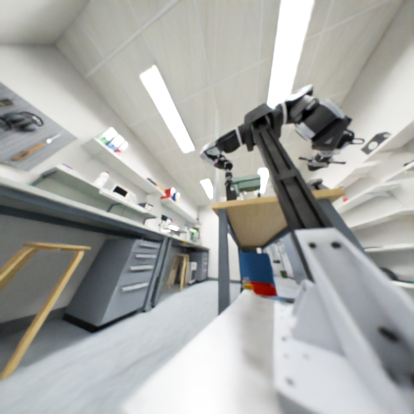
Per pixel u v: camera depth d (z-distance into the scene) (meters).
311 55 1.140
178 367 0.112
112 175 1.540
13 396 0.440
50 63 1.111
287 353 0.124
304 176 2.465
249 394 0.093
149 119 1.752
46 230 0.966
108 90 1.462
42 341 0.710
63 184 1.094
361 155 1.321
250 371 0.112
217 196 0.712
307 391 0.088
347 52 1.113
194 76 1.312
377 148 1.029
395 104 1.004
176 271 2.456
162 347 0.714
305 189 0.232
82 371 0.545
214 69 1.256
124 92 1.473
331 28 1.003
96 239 1.286
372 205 1.276
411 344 0.101
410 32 0.878
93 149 1.267
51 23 0.942
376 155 1.081
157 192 2.032
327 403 0.082
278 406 0.085
